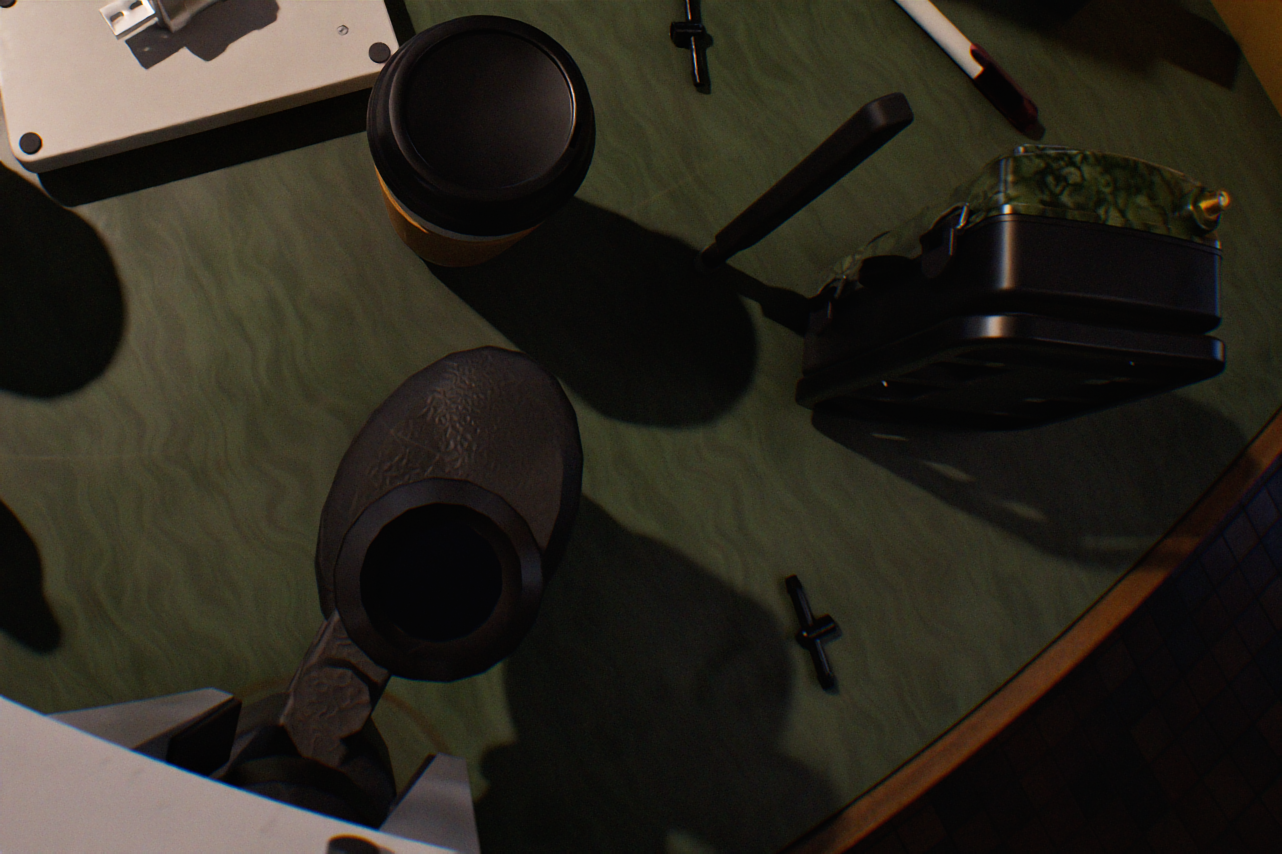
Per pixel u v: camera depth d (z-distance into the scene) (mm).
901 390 334
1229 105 434
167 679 323
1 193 397
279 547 346
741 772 312
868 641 333
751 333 385
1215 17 455
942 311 277
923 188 412
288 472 358
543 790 310
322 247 394
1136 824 936
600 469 362
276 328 380
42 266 386
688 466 363
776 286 393
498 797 309
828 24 443
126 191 400
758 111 425
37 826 90
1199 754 969
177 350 375
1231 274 396
